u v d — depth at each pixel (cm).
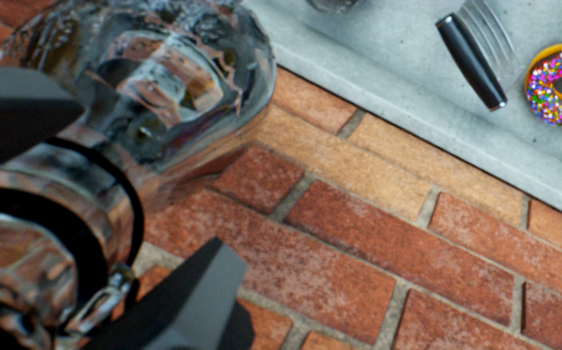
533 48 67.9
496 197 62.5
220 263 7.3
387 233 48.4
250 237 40.4
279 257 40.3
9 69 6.7
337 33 68.8
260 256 39.5
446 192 58.3
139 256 35.3
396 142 61.3
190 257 8.0
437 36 68.1
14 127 6.5
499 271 52.1
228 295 6.7
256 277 37.8
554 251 59.8
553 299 52.8
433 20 67.3
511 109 71.5
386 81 66.5
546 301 52.0
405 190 54.9
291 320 36.6
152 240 36.4
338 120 59.1
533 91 65.5
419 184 57.0
